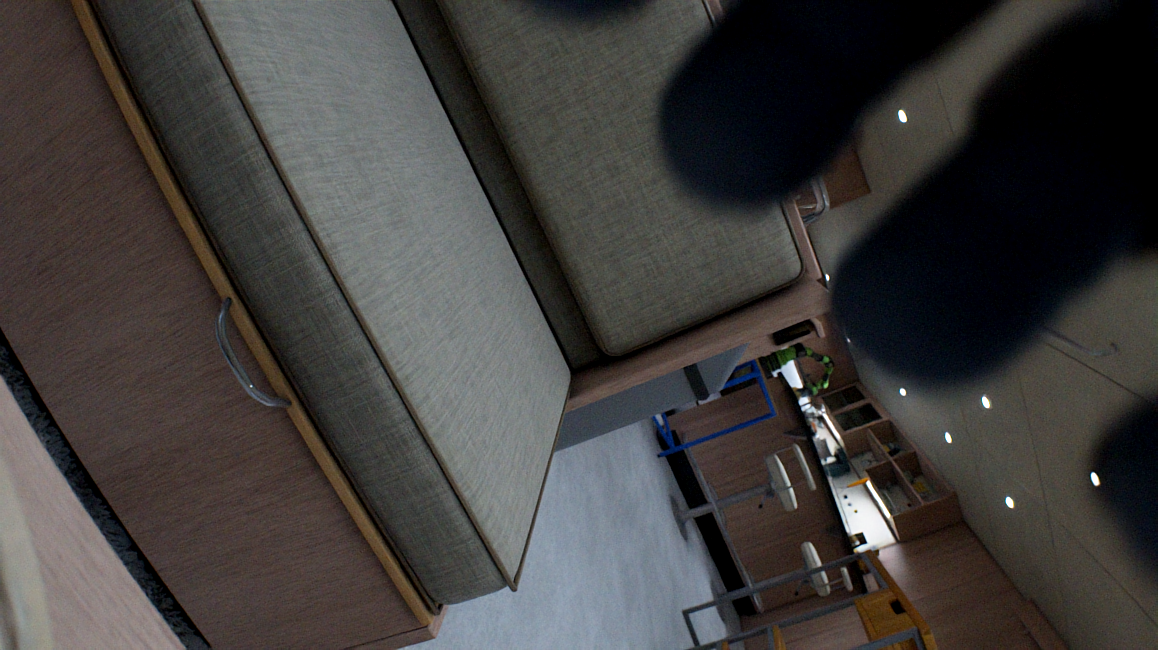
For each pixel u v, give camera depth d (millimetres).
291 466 564
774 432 4344
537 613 1601
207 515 591
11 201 512
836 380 6834
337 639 623
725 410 4326
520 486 666
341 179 554
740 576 4711
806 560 4018
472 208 878
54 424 627
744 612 4847
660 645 2535
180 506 591
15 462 145
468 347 678
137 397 559
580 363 1130
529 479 698
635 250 1022
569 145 979
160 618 168
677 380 1380
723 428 4367
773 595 4743
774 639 2361
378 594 600
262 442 560
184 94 457
